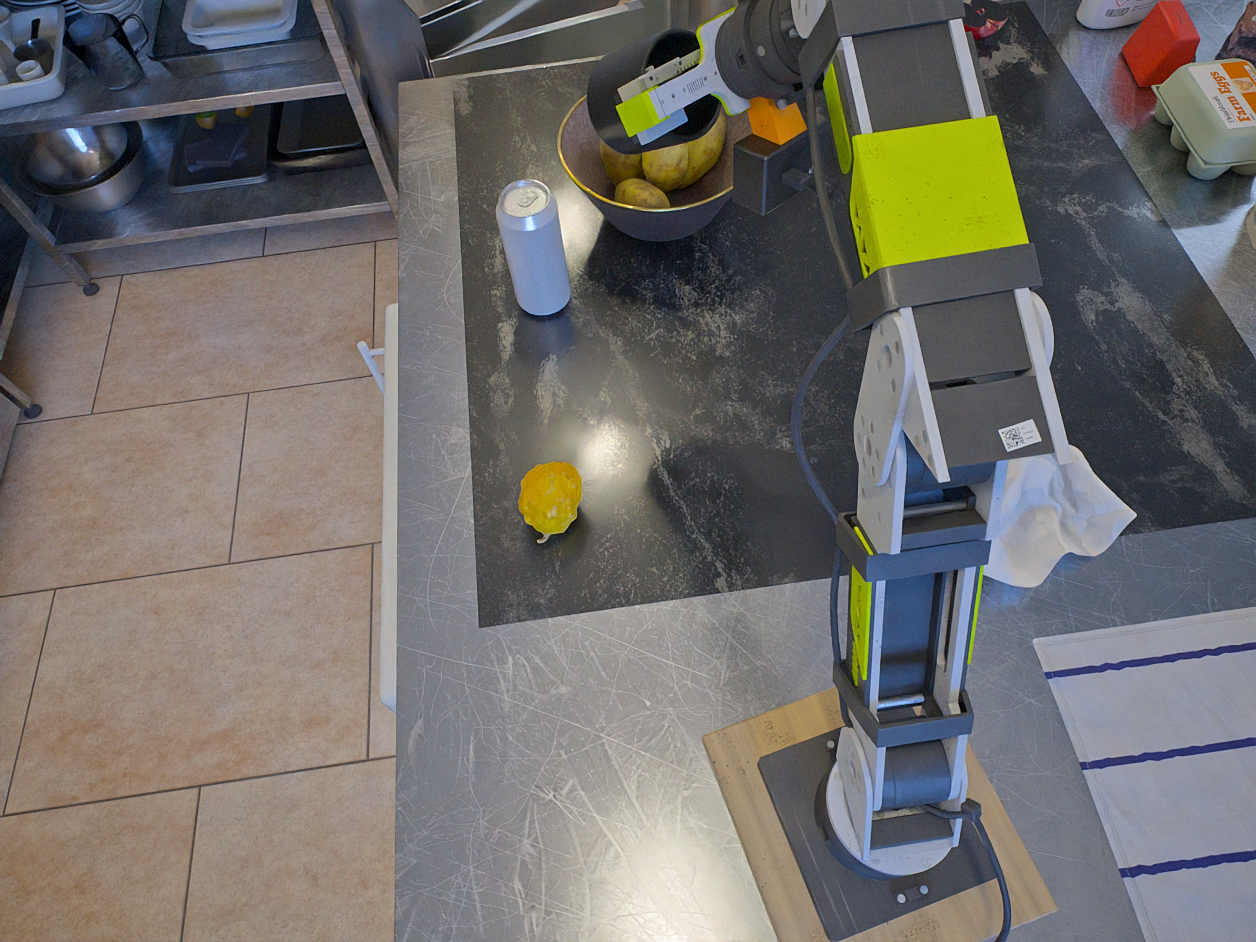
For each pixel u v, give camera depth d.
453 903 0.686
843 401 0.906
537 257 0.899
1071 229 1.011
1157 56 1.100
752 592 0.805
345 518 1.892
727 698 0.756
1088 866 0.674
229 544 1.876
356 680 1.703
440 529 0.858
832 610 0.541
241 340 2.172
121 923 1.507
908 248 0.385
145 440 2.031
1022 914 0.645
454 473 0.890
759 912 0.670
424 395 0.944
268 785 1.611
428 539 0.853
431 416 0.929
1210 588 0.782
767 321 0.967
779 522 0.839
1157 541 0.808
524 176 1.113
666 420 0.907
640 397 0.924
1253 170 1.023
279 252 2.324
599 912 0.676
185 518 1.916
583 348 0.963
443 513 0.867
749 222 1.047
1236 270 0.966
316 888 1.516
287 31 1.849
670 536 0.838
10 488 1.984
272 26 1.844
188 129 2.305
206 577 1.839
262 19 1.916
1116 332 0.931
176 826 1.583
